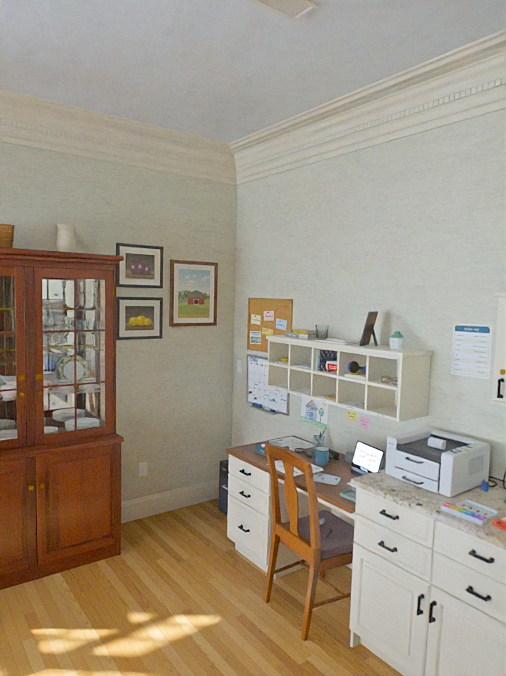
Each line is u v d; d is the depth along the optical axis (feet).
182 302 13.213
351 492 8.757
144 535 12.082
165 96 9.698
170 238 12.896
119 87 9.316
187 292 13.278
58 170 11.098
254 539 10.461
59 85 9.279
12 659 7.862
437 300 8.984
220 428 14.354
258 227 13.250
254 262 13.442
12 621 8.776
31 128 10.521
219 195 13.672
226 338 14.215
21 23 7.122
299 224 11.930
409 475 7.815
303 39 7.402
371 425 10.320
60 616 8.958
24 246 10.812
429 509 6.915
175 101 9.941
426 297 9.167
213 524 12.766
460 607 6.639
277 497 9.427
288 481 8.854
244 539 10.764
